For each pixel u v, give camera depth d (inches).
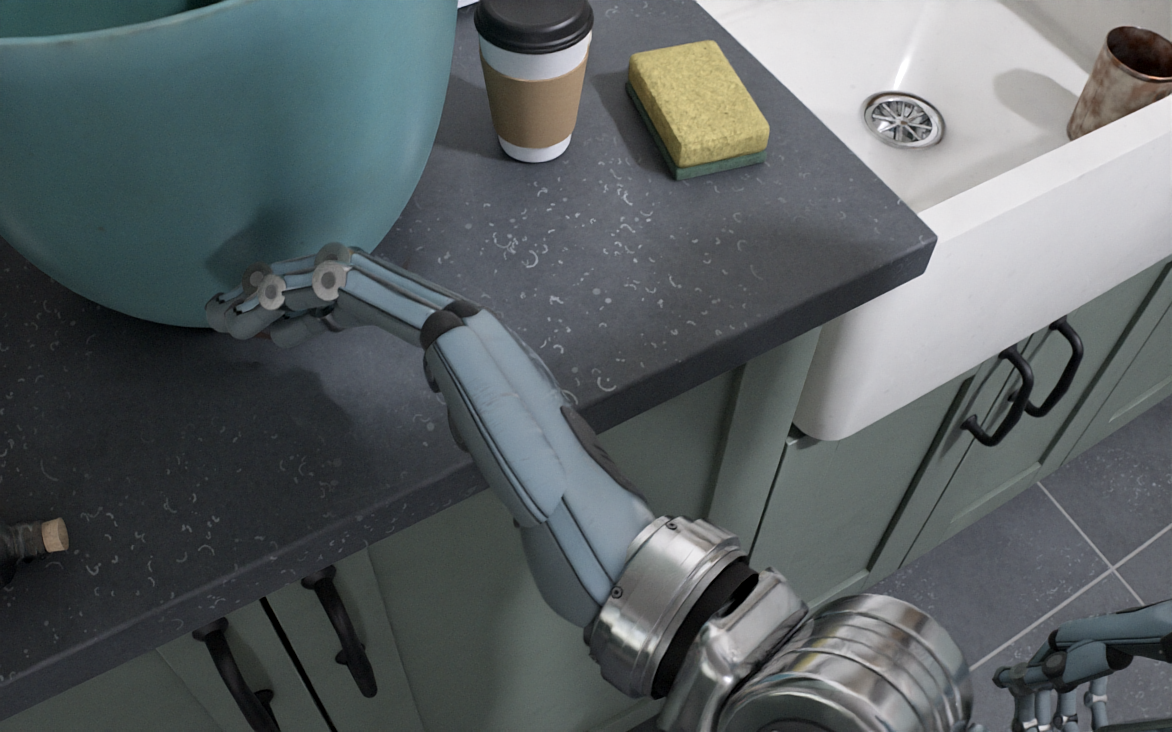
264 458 21.67
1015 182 28.61
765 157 26.54
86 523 20.72
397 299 15.66
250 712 24.44
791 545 42.20
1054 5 44.32
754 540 39.63
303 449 21.81
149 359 22.99
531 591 32.92
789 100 28.06
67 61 14.75
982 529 61.35
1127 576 59.67
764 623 14.13
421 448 21.89
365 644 28.93
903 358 31.62
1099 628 30.50
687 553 14.02
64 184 17.09
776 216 25.68
